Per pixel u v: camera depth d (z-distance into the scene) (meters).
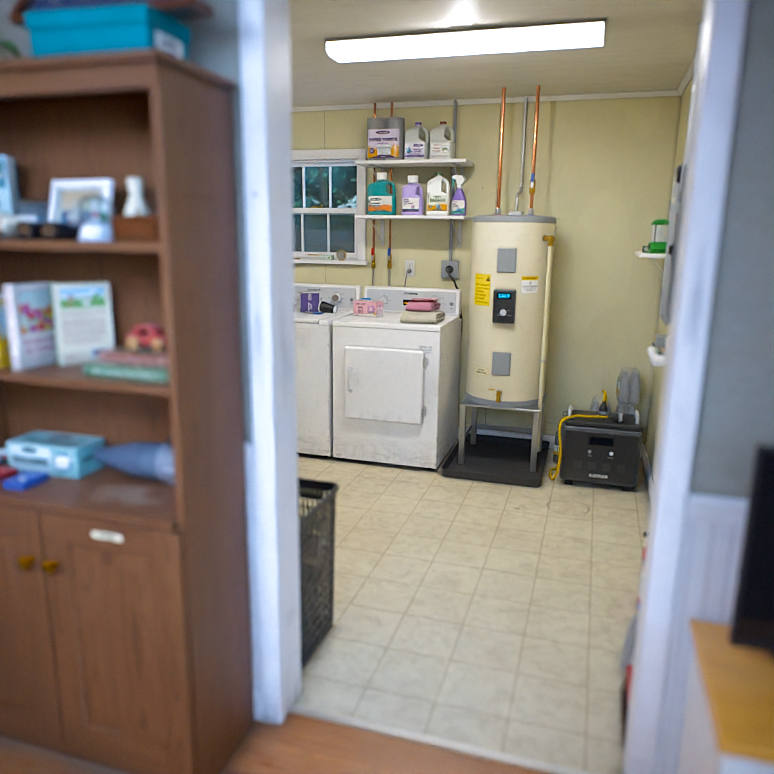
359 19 2.770
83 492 1.752
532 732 2.014
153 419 1.895
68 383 1.603
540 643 2.454
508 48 2.927
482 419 4.820
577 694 2.184
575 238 4.376
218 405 1.692
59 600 1.733
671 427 1.517
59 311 1.722
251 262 1.731
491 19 2.747
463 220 4.563
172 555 1.592
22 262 1.914
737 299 1.433
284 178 1.769
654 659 1.639
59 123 1.782
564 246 4.407
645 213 4.223
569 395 4.602
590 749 1.951
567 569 3.001
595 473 3.930
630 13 2.650
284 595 1.982
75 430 1.986
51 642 1.774
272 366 1.789
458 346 4.562
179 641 1.642
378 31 2.932
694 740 1.472
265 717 2.036
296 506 2.015
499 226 3.948
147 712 1.726
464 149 4.463
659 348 2.660
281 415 1.866
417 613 2.637
